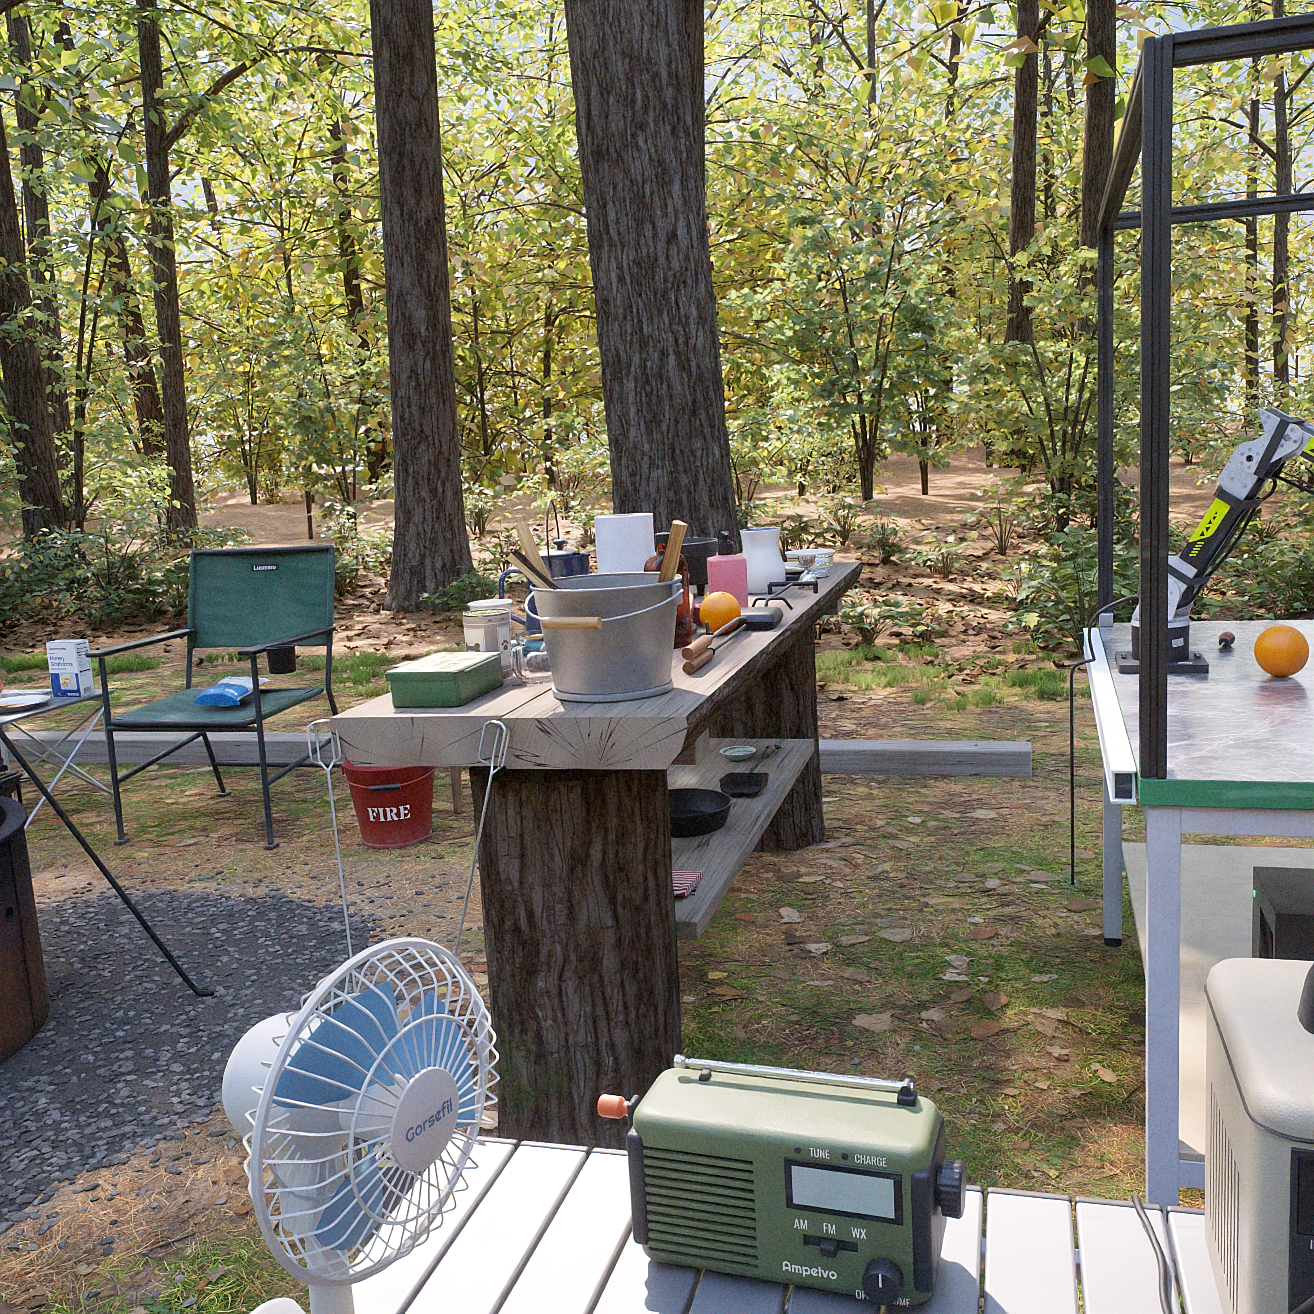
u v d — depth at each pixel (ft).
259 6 38.082
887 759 14.202
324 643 13.977
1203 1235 2.724
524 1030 6.525
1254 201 8.202
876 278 51.196
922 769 14.111
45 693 14.406
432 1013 2.264
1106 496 8.781
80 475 36.197
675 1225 2.679
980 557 35.418
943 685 18.914
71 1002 9.312
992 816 12.439
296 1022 1.941
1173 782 5.008
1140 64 4.822
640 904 6.571
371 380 61.089
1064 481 39.069
